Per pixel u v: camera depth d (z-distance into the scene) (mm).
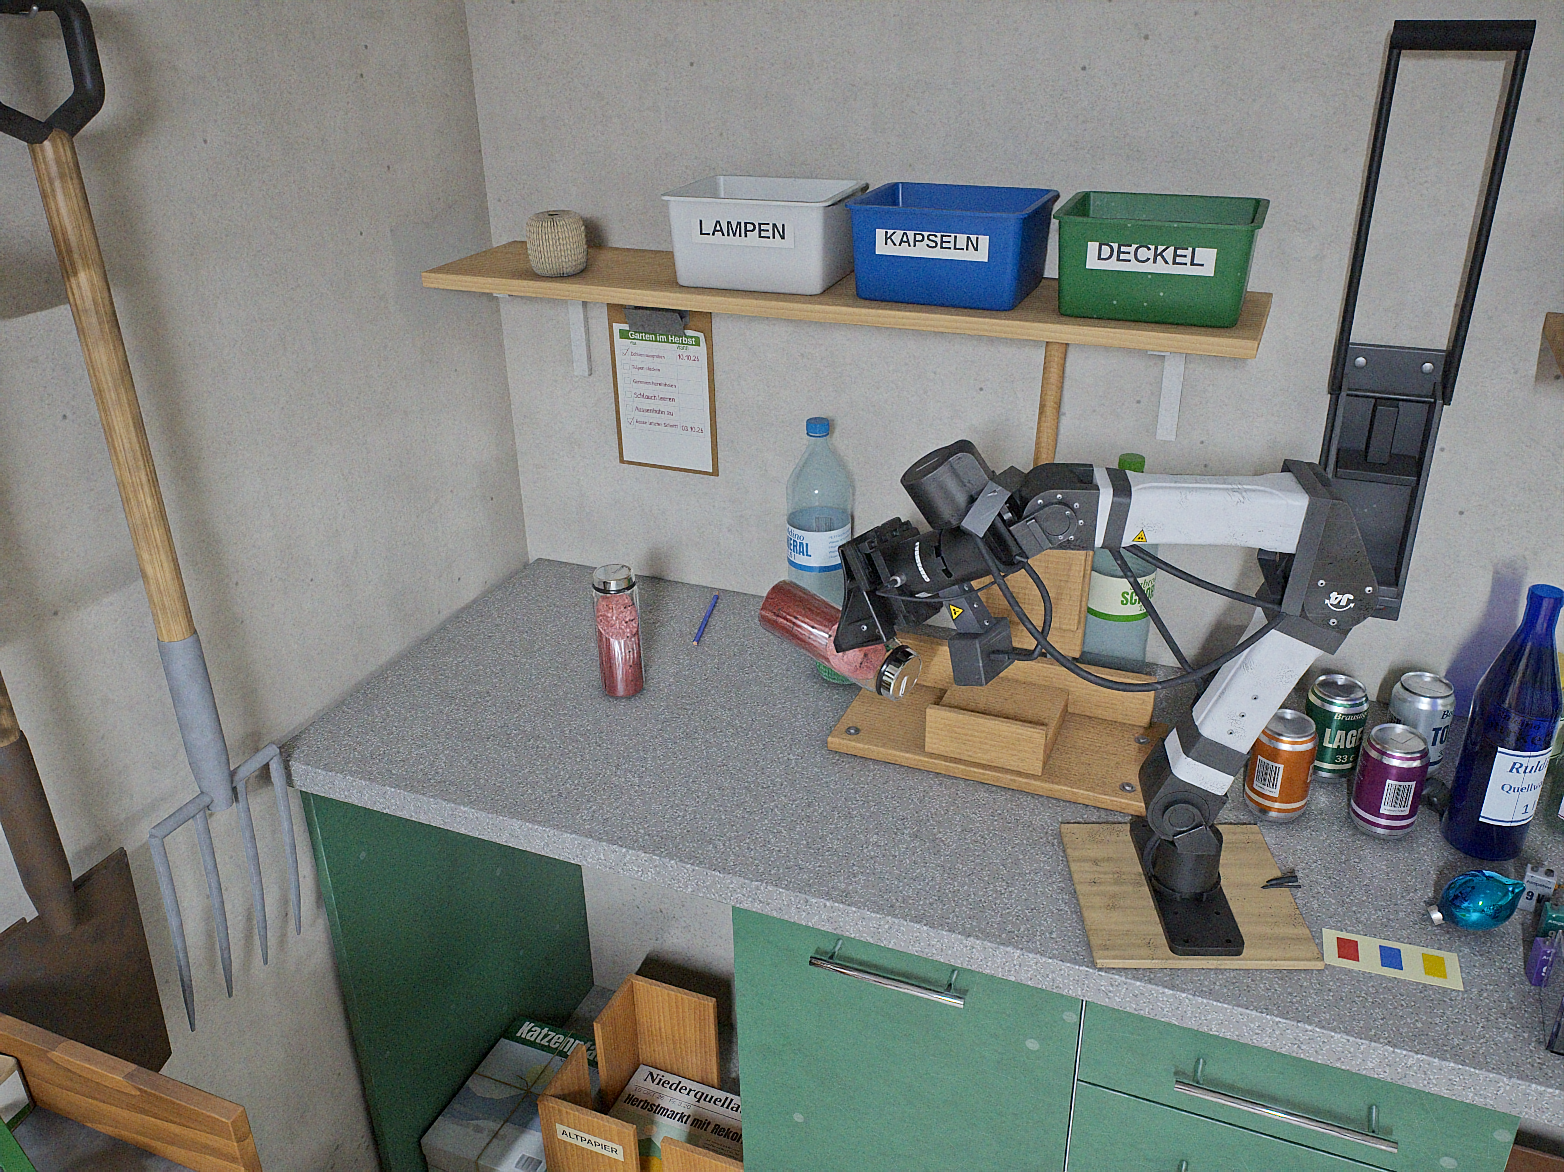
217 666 1514
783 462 1844
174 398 1398
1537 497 1475
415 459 1795
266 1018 1687
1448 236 1402
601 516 2012
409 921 1884
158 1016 1443
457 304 1829
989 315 1424
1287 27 1380
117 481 1273
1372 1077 1195
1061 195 1543
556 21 1703
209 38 1368
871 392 1746
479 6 1737
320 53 1517
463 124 1781
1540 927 1233
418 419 1788
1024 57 1496
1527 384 1432
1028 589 1570
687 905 2295
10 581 1250
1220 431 1585
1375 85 1371
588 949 2435
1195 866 1261
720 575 1969
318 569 1648
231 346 1460
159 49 1313
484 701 1687
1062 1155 1390
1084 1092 1341
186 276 1388
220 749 1417
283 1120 1750
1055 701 1559
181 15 1331
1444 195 1388
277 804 1554
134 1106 1090
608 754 1569
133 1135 1113
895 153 1600
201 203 1391
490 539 1995
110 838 1408
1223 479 1123
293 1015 1736
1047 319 1404
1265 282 1494
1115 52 1456
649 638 1835
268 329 1507
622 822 1445
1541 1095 1090
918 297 1465
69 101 1157
